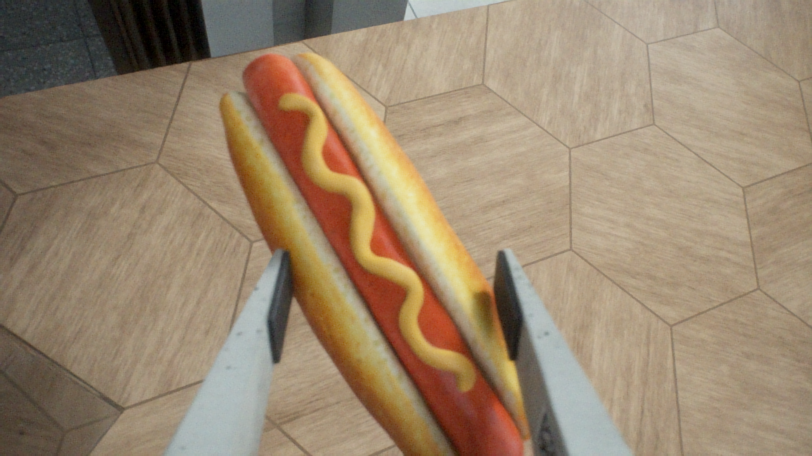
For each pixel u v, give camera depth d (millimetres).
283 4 650
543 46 487
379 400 182
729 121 489
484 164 429
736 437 378
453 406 175
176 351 339
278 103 188
